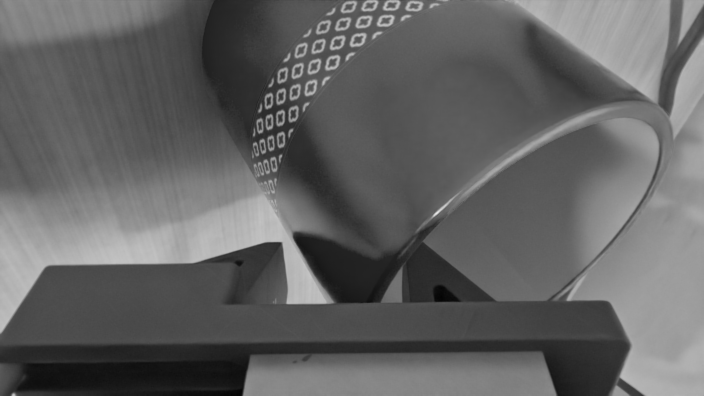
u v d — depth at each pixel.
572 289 0.457
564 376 0.080
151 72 0.152
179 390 0.081
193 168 0.182
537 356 0.076
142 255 0.198
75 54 0.139
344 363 0.075
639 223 0.434
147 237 0.193
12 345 0.076
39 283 0.085
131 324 0.078
